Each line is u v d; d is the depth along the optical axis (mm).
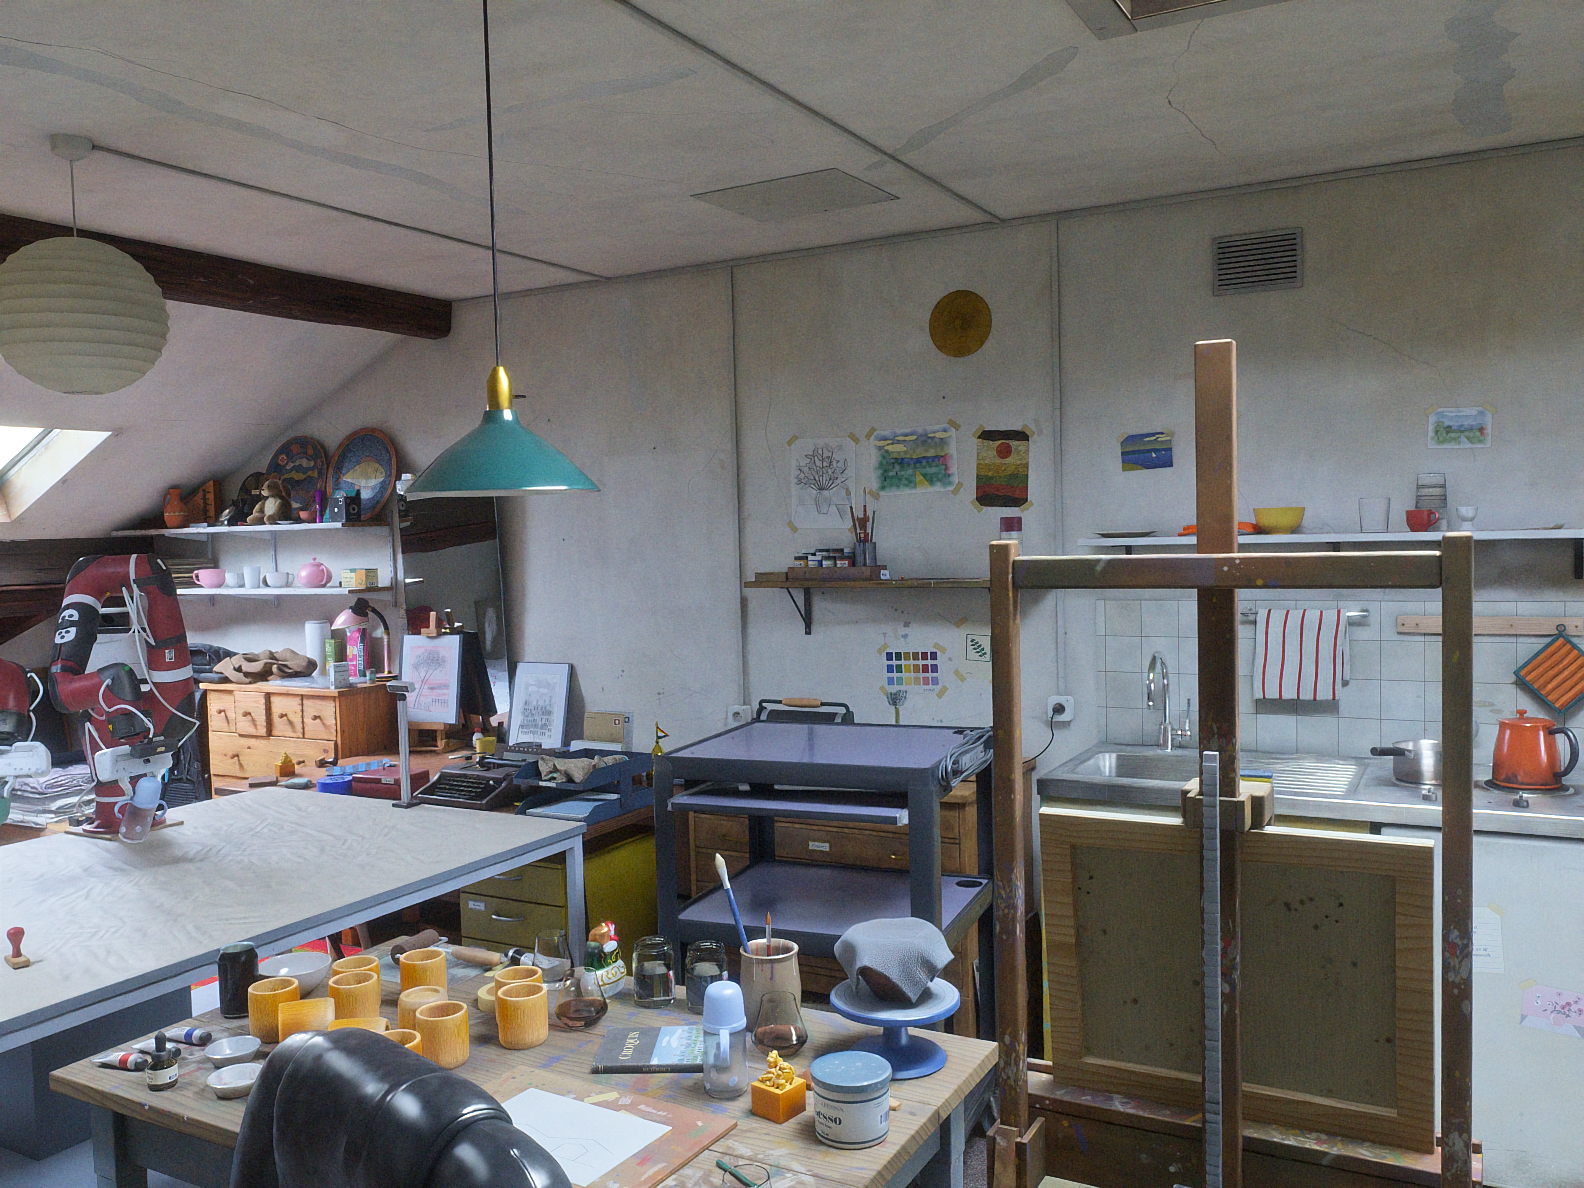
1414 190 3388
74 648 3162
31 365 2809
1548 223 3245
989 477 4005
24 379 4343
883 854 3613
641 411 4630
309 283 4445
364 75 2554
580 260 4347
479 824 3523
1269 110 2929
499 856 3205
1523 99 2893
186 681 3454
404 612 5259
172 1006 3082
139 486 5468
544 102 2741
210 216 3622
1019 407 3947
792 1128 1756
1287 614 3543
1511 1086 2879
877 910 3010
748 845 3829
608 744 4113
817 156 3201
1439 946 2934
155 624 3383
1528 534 3112
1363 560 1404
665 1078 1928
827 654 4321
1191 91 2784
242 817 3691
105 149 2969
